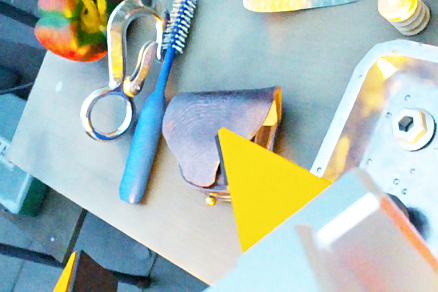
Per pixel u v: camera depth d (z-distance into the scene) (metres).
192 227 0.408
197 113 0.391
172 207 0.427
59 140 0.557
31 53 1.690
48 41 0.501
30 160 0.584
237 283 0.081
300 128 0.369
